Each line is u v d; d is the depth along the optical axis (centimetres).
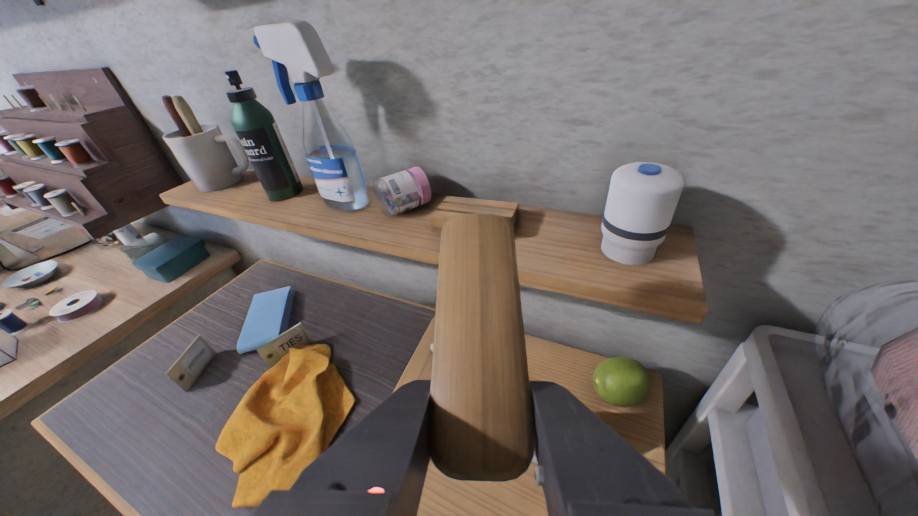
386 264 60.2
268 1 38.9
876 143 24.6
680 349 43.4
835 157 26.0
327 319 59.0
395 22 34.2
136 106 64.4
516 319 15.9
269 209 46.1
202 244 79.4
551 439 11.3
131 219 67.3
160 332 60.3
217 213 49.6
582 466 10.0
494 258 18.1
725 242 33.2
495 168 39.2
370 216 41.7
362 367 50.1
